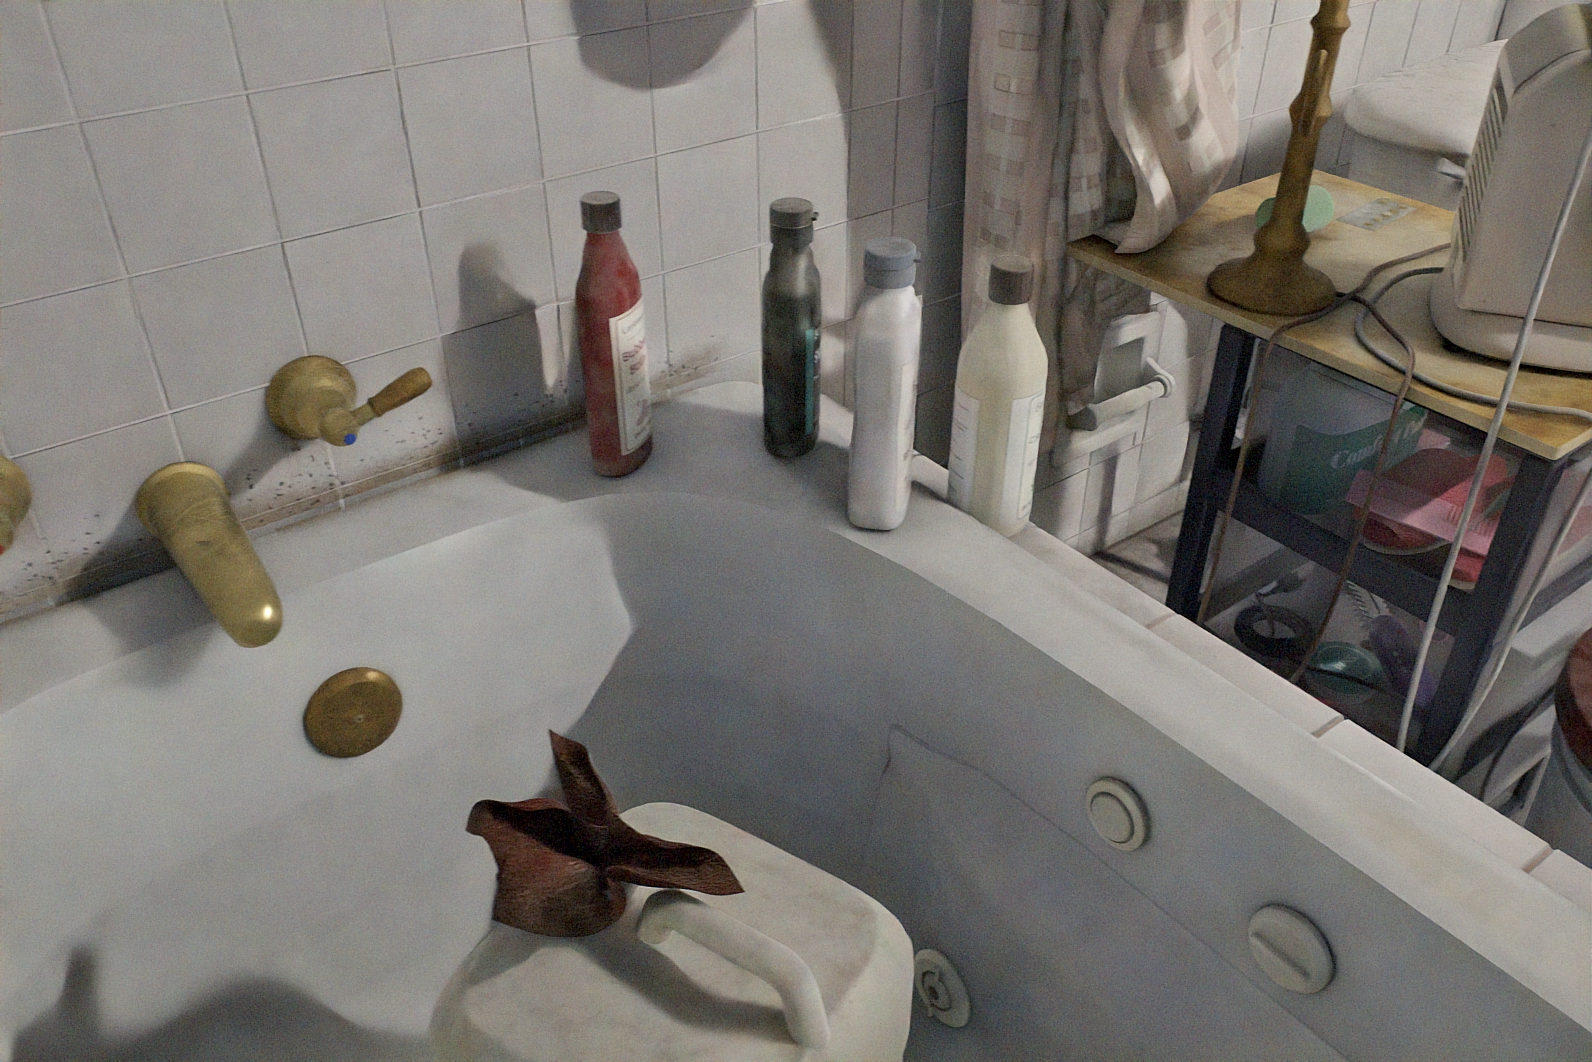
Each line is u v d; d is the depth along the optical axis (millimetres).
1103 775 930
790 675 1162
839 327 1371
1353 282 1214
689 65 1117
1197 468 1301
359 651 1049
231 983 1069
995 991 1006
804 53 1183
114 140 876
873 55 1232
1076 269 1341
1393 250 1277
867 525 1060
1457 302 1068
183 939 1032
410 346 1080
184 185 916
